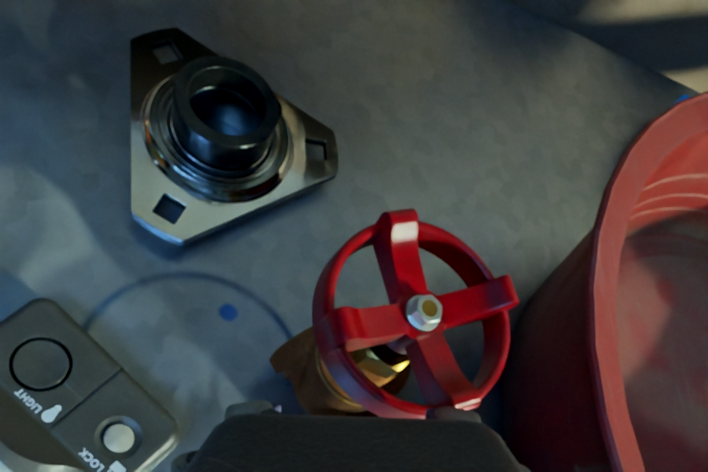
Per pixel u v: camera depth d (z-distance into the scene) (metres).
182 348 0.242
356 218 0.287
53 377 0.207
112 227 0.243
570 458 0.225
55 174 0.240
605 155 0.363
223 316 0.250
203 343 0.245
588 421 0.208
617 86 0.384
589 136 0.362
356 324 0.152
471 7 0.353
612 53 0.391
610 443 0.179
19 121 0.241
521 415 0.263
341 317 0.150
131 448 0.211
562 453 0.230
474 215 0.314
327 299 0.157
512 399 0.274
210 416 0.239
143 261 0.245
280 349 0.229
